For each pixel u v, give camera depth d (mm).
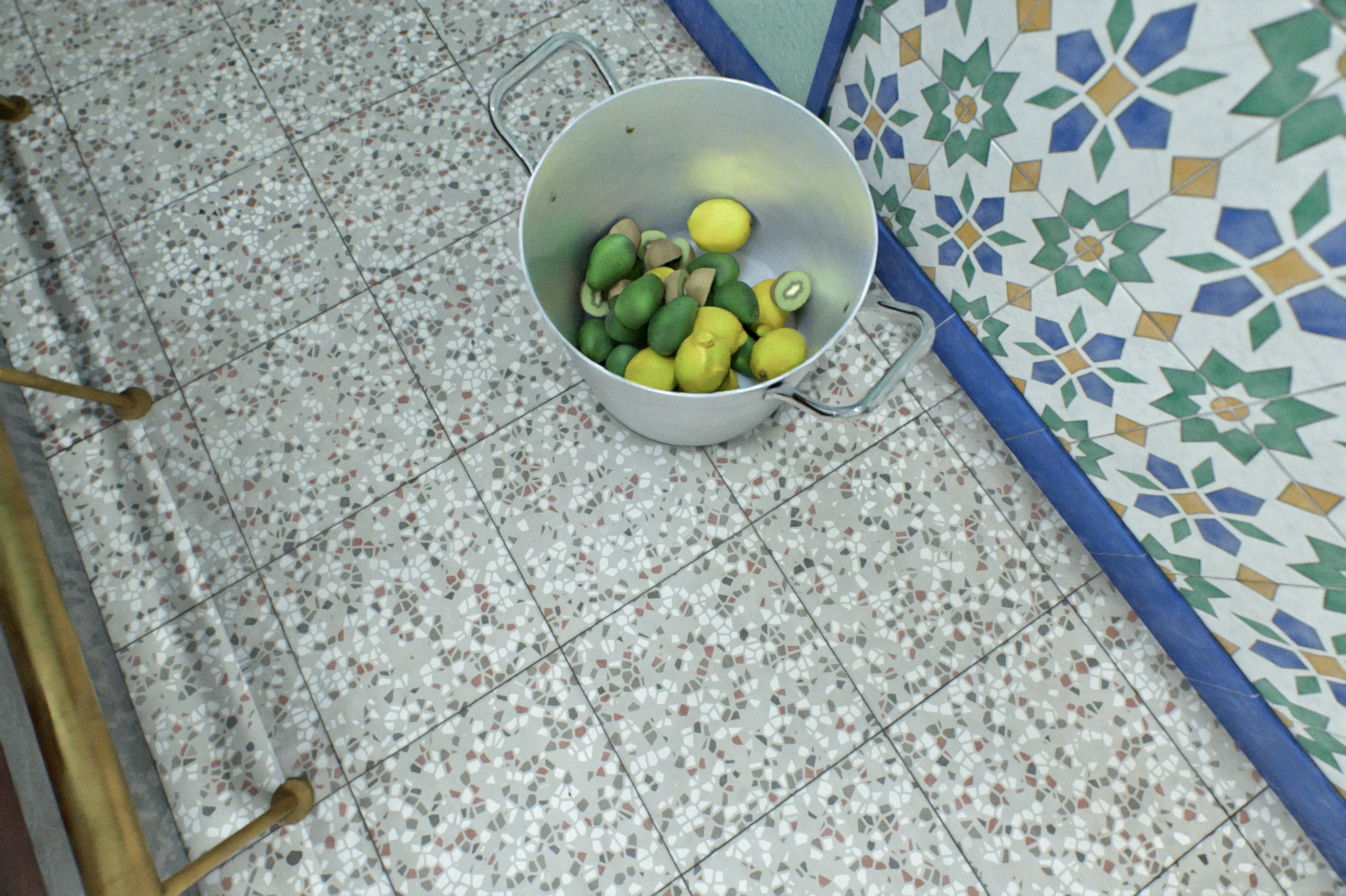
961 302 661
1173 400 485
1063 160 456
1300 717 548
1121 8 366
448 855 618
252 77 863
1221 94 344
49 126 844
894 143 617
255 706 654
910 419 732
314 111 848
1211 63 340
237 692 658
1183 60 352
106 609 681
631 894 609
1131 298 469
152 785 626
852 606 678
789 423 731
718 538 697
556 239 576
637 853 618
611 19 886
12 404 723
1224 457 472
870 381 744
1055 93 433
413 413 737
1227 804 627
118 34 884
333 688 659
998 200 535
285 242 796
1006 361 648
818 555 692
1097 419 573
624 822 625
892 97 584
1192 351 447
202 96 855
